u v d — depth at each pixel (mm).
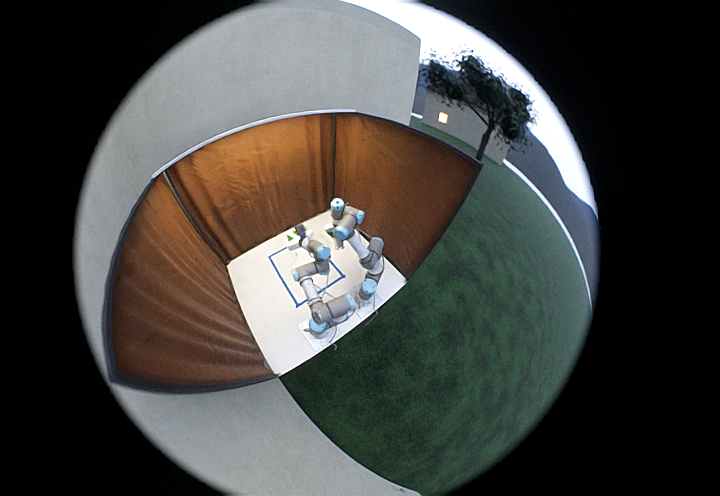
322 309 614
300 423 827
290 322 984
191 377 219
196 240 762
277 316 1001
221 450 142
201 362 320
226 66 287
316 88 709
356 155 997
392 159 788
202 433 155
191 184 649
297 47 380
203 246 874
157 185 393
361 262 786
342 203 740
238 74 379
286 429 615
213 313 611
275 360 830
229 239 1120
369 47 500
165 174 506
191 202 717
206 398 334
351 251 1330
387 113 1157
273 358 836
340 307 624
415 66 735
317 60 520
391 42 456
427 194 739
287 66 485
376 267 928
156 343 177
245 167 833
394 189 890
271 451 325
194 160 571
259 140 759
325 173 1283
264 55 347
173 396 185
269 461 243
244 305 1025
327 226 900
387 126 685
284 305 1050
